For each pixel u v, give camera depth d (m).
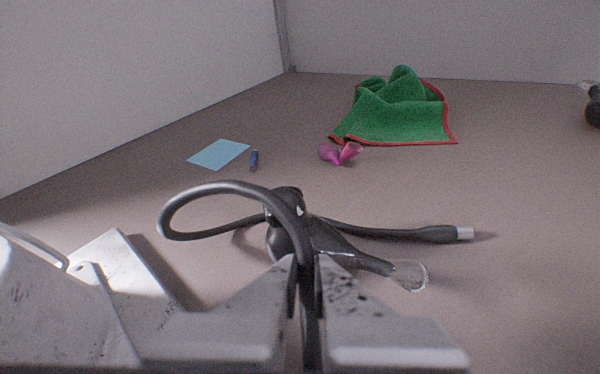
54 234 0.255
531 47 0.366
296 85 0.572
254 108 0.484
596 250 0.160
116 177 0.336
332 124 0.373
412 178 0.245
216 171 0.310
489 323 0.136
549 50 0.357
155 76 0.433
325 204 0.233
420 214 0.206
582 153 0.238
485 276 0.157
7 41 0.293
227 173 0.303
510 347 0.126
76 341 0.120
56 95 0.342
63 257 0.139
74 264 0.196
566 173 0.220
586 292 0.141
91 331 0.131
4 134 0.316
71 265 0.196
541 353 0.123
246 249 0.203
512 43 0.377
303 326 0.086
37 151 0.346
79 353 0.120
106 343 0.137
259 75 0.624
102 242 0.212
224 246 0.209
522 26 0.359
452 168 0.248
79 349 0.121
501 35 0.379
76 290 0.135
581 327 0.129
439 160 0.262
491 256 0.167
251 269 0.186
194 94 0.503
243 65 0.574
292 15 0.585
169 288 0.183
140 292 0.167
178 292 0.180
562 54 0.351
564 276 0.150
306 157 0.306
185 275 0.191
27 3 0.295
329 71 0.615
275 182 0.273
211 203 0.259
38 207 0.303
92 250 0.206
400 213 0.210
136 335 0.144
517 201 0.202
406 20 0.445
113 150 0.415
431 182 0.236
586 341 0.124
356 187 0.246
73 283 0.137
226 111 0.494
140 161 0.366
